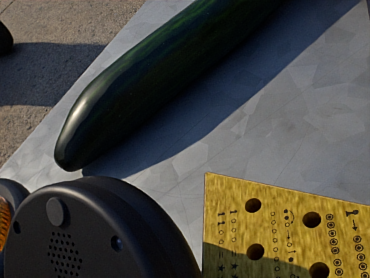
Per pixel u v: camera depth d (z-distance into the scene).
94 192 0.157
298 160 0.227
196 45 0.275
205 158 0.252
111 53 0.360
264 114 0.255
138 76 0.268
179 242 0.155
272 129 0.246
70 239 0.162
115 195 0.161
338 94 0.243
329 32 0.275
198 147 0.260
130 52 0.274
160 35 0.273
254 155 0.240
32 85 1.679
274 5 0.295
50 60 1.742
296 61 0.271
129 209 0.156
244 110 0.263
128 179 0.266
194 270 0.153
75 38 1.771
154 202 0.163
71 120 0.270
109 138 0.272
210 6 0.277
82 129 0.266
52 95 1.581
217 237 0.195
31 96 1.633
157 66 0.269
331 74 0.253
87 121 0.266
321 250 0.173
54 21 1.941
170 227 0.157
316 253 0.173
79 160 0.271
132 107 0.270
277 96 0.259
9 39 1.861
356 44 0.260
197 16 0.275
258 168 0.234
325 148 0.225
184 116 0.281
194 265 0.155
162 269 0.144
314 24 0.285
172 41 0.271
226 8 0.277
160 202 0.246
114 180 0.170
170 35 0.272
